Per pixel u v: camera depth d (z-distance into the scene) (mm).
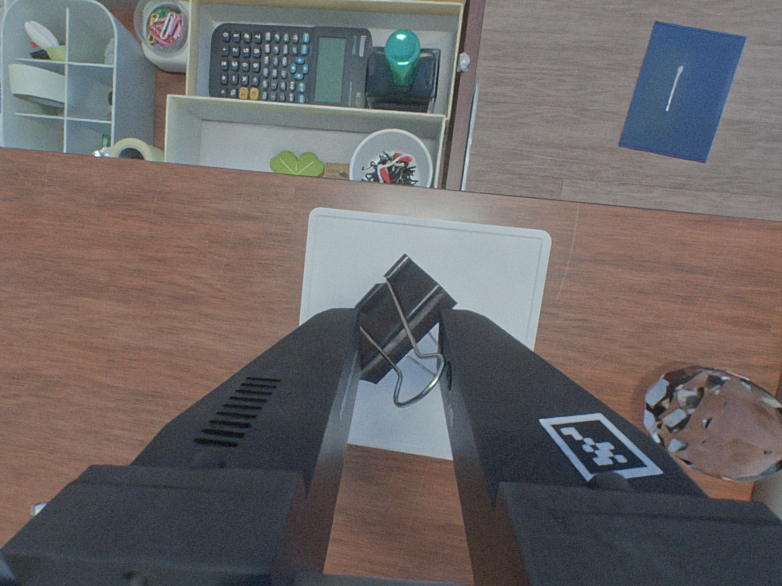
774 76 838
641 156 882
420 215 216
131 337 242
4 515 267
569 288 212
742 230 200
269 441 61
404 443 230
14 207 241
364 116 286
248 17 318
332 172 318
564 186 906
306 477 54
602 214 206
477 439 60
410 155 295
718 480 214
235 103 288
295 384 77
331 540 243
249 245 228
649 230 204
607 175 894
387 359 108
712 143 864
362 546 241
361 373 126
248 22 325
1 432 260
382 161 304
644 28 854
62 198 237
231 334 235
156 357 242
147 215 233
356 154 291
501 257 212
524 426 63
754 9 828
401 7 284
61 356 249
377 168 302
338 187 219
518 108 899
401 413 228
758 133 852
